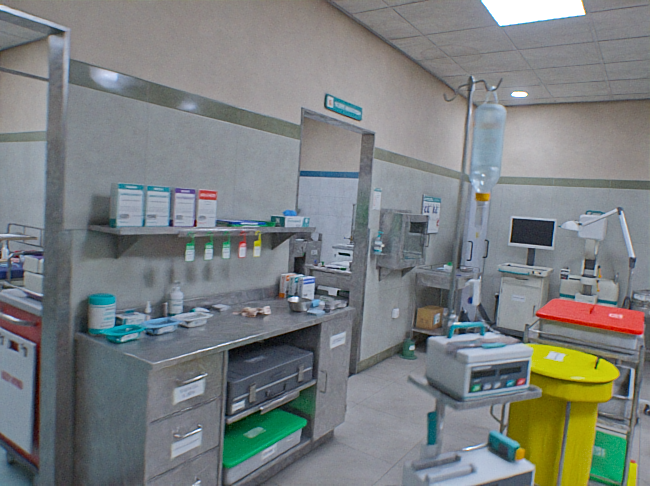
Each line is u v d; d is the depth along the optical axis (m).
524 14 3.298
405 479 1.067
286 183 3.169
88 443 2.039
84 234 2.066
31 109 4.821
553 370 1.944
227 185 2.732
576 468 1.985
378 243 4.200
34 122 4.793
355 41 3.688
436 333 4.845
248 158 2.850
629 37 3.567
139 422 1.829
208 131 2.575
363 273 4.166
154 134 2.301
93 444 2.017
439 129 5.273
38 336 2.173
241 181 2.822
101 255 2.141
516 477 1.070
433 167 5.228
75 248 2.039
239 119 2.755
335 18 3.439
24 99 4.900
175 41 2.349
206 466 2.100
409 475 1.054
